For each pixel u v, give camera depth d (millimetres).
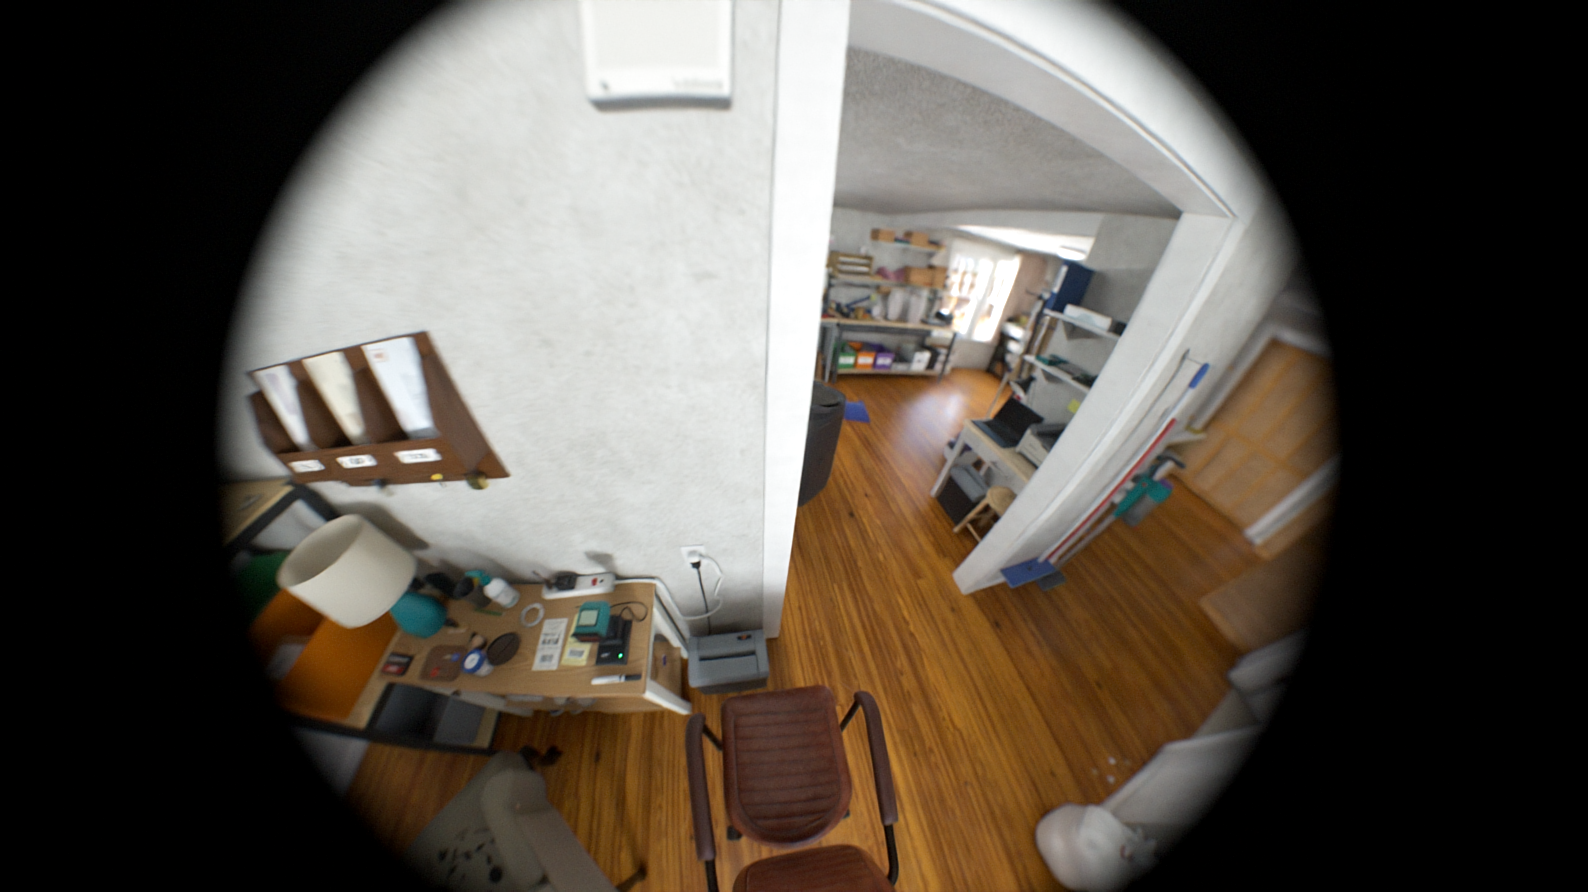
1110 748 878
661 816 800
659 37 190
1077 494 1131
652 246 365
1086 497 1185
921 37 256
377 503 525
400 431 409
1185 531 1959
